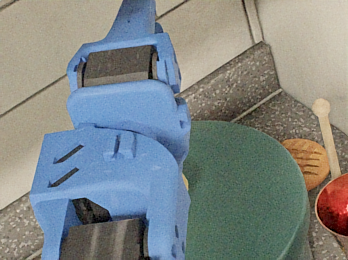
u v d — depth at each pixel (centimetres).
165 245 33.7
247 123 76.1
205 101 73.8
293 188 57.2
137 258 33.3
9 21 61.2
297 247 54.9
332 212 55.0
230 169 59.6
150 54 39.4
